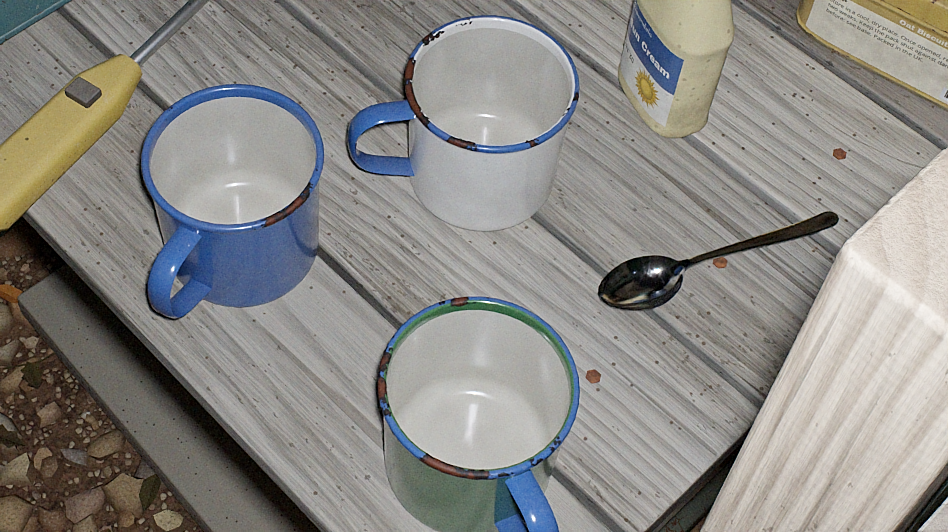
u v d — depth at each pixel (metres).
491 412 0.690
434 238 0.753
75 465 1.440
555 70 0.736
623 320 0.727
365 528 0.661
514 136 0.785
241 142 0.740
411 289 0.735
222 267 0.691
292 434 0.688
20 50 0.821
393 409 0.668
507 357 0.669
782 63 0.826
